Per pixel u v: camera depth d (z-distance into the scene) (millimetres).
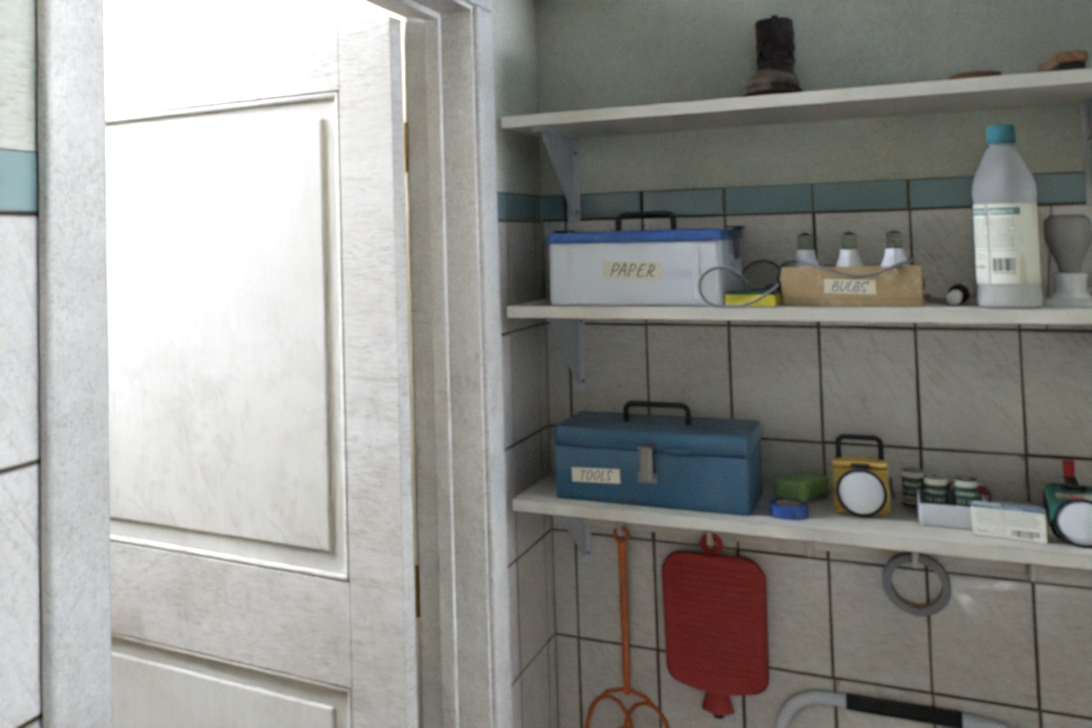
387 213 1716
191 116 1957
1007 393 1649
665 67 1916
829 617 1758
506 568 1718
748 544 1822
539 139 2023
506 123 1757
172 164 1970
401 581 1682
